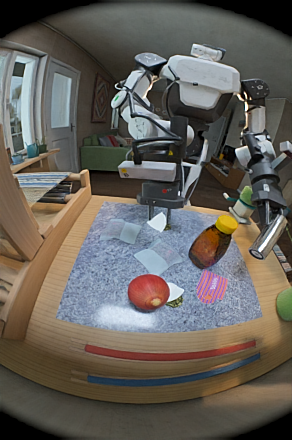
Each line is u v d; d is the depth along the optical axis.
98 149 1.999
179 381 0.106
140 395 0.085
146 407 0.057
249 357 0.127
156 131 0.229
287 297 0.198
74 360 0.125
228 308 0.233
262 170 0.264
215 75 0.212
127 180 2.340
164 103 3.185
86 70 0.946
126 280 0.272
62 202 0.395
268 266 0.331
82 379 0.094
